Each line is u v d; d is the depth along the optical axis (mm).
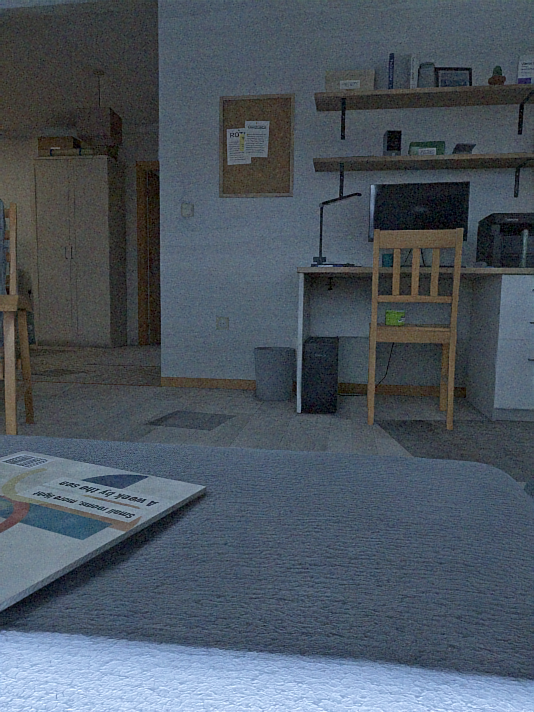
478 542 346
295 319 3368
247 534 361
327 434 2337
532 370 2569
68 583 309
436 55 3090
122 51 4328
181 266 3439
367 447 2140
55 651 241
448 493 436
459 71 2986
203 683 222
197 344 3478
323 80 3195
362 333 3233
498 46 3039
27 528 342
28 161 6480
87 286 6028
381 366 3322
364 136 3194
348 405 2976
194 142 3344
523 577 306
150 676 226
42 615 274
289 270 3342
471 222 3158
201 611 275
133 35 4060
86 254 5984
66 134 6358
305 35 3183
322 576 305
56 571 289
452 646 244
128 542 361
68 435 2264
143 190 6300
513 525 378
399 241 2415
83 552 311
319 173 3254
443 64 3090
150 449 548
